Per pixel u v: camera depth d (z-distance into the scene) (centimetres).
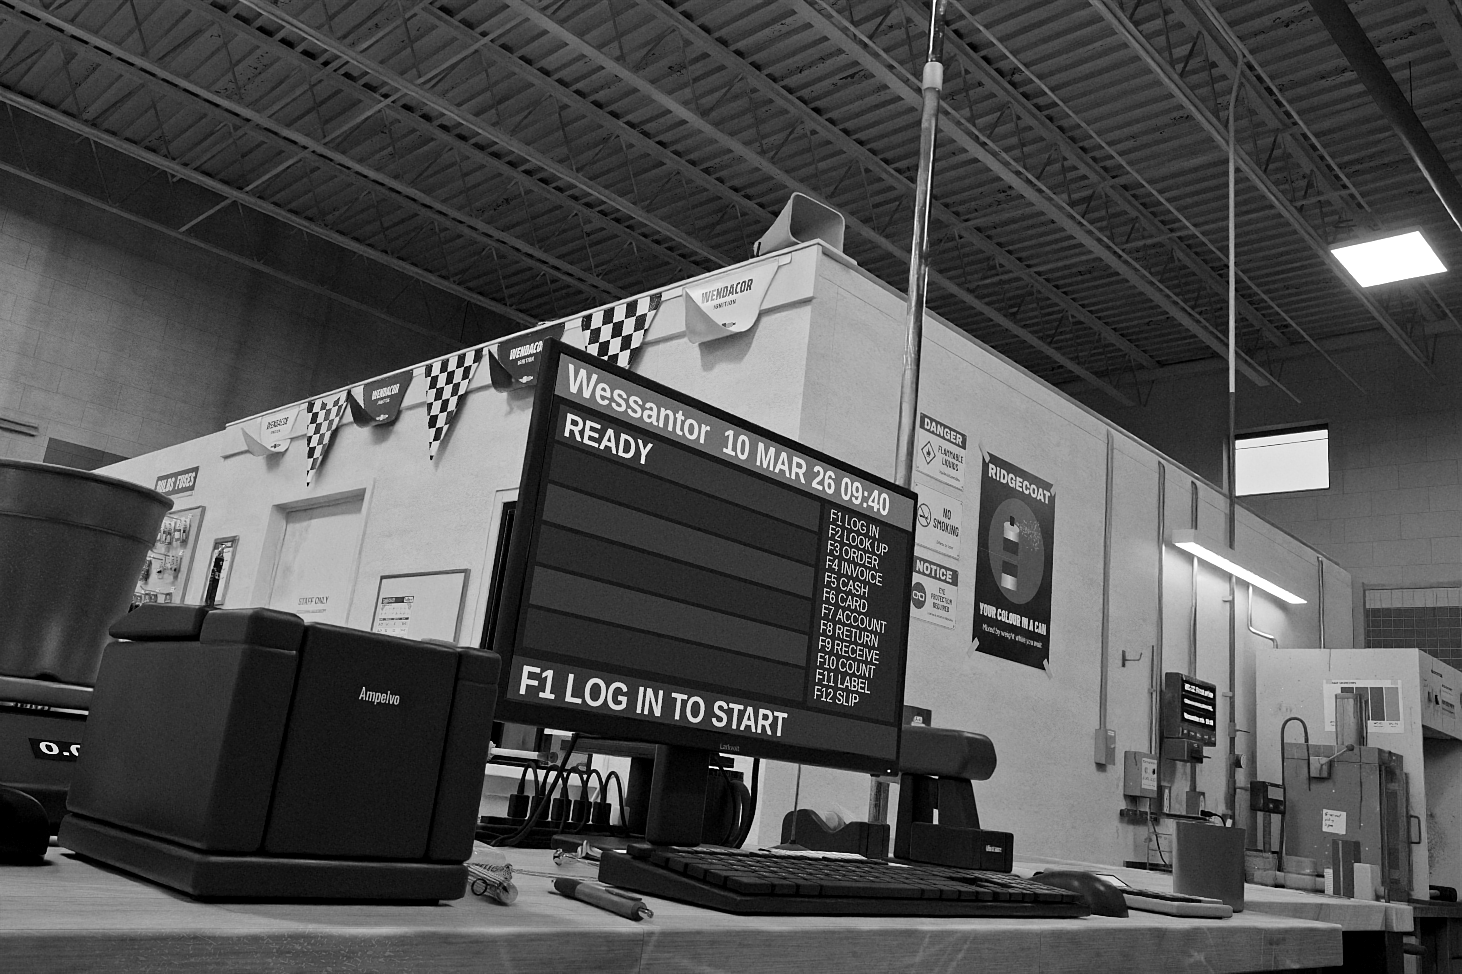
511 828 113.3
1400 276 700.3
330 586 468.4
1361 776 416.7
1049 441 392.7
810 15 560.9
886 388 329.1
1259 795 414.0
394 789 59.1
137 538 93.4
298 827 55.4
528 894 71.1
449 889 60.8
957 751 140.2
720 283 333.6
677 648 106.7
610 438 103.5
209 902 53.1
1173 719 420.5
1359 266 694.0
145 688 61.7
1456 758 489.8
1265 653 481.7
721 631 110.9
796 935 70.0
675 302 346.6
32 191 837.1
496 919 58.3
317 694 56.8
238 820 53.5
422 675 60.9
